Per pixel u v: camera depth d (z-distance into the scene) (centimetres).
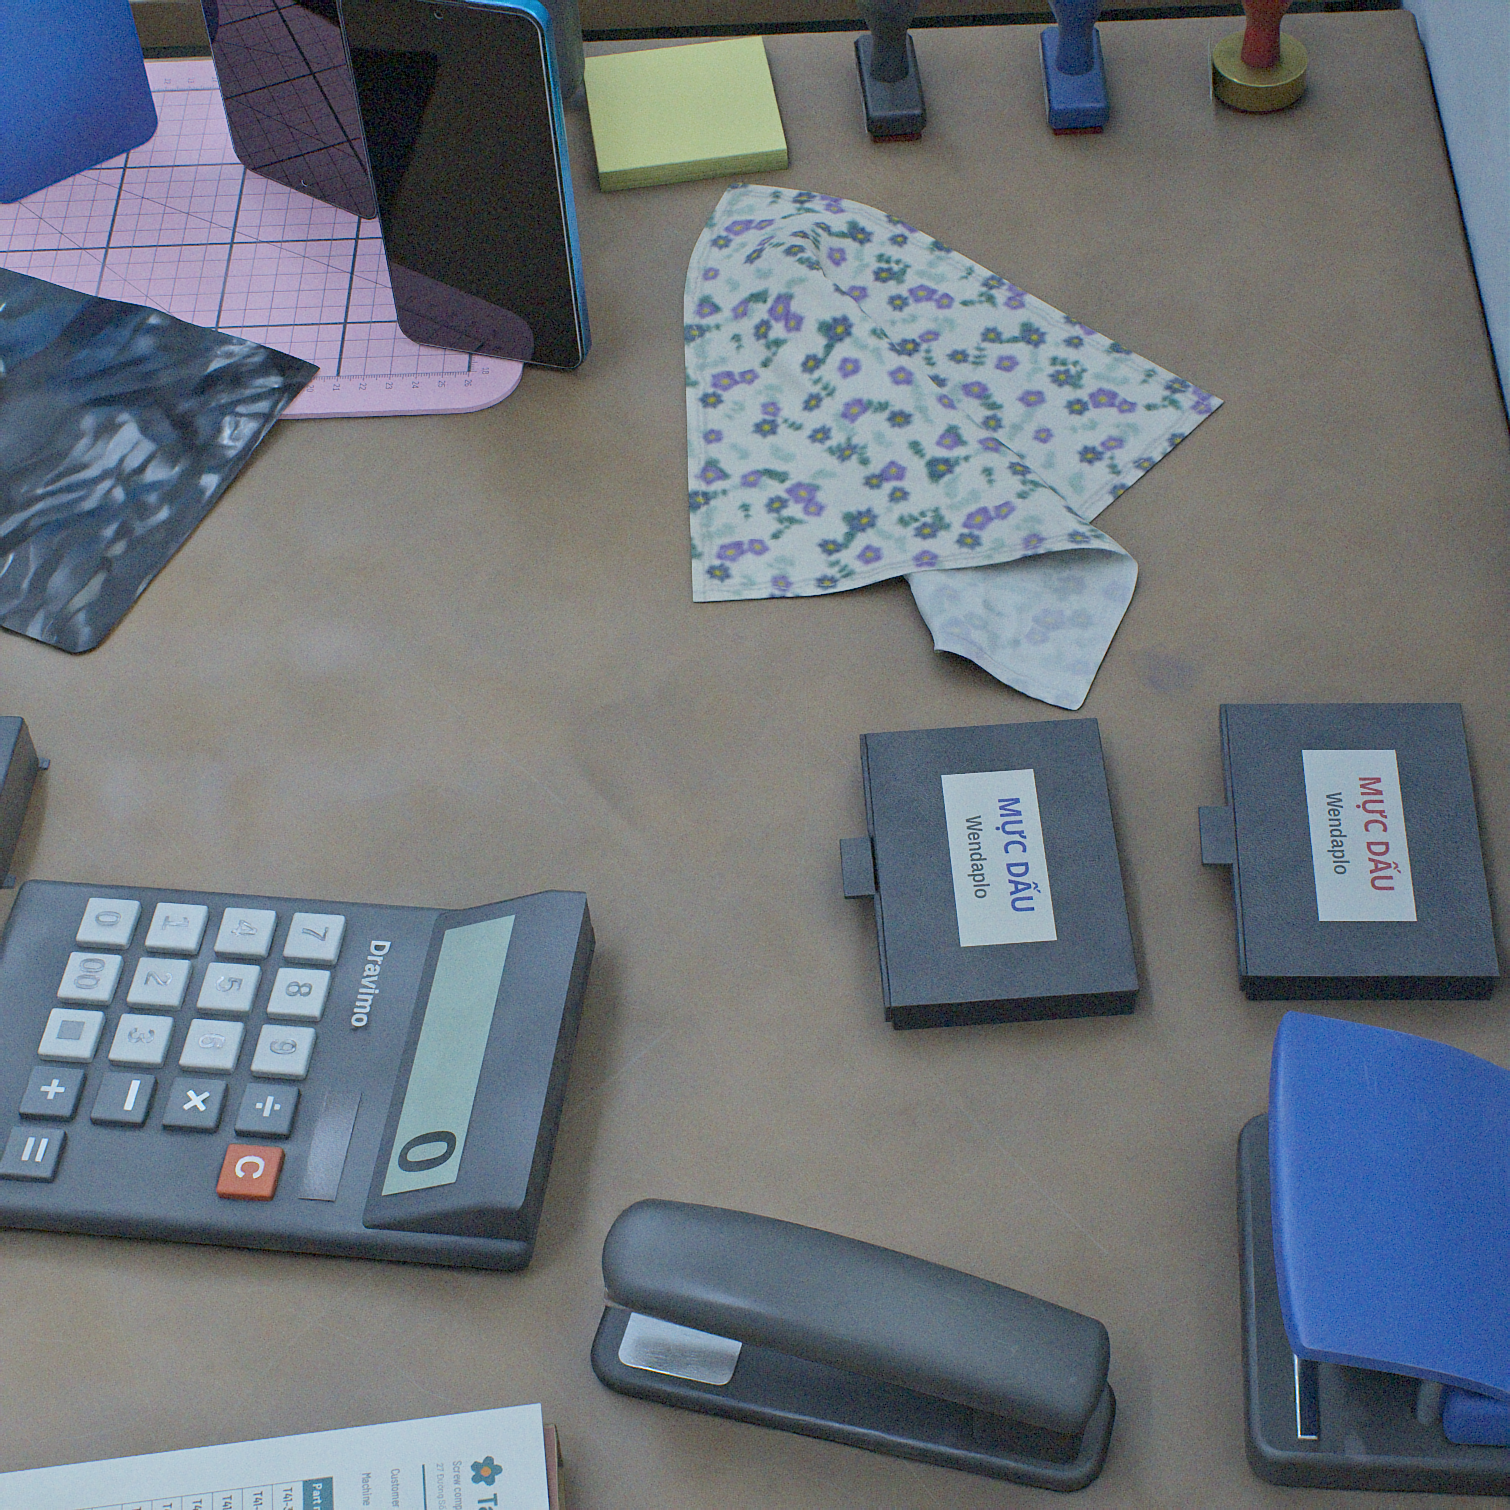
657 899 98.1
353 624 106.7
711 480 110.3
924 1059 93.5
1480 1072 85.8
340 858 99.8
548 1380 86.9
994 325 114.9
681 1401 85.7
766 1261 82.3
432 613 106.8
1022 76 124.9
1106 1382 85.2
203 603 107.7
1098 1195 90.0
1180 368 113.0
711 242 118.9
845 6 131.6
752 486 110.0
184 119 125.3
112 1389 87.5
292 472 111.8
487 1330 88.1
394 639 106.1
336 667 105.4
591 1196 90.9
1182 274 116.4
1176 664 103.5
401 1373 87.3
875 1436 84.4
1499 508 107.5
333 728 103.6
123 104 122.5
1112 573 106.1
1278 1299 85.6
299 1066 92.1
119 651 106.4
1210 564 106.4
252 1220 89.1
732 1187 90.8
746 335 114.9
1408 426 110.4
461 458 111.9
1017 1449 83.5
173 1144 90.9
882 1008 94.8
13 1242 90.9
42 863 100.3
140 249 120.1
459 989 93.2
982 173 121.0
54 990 94.9
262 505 110.8
